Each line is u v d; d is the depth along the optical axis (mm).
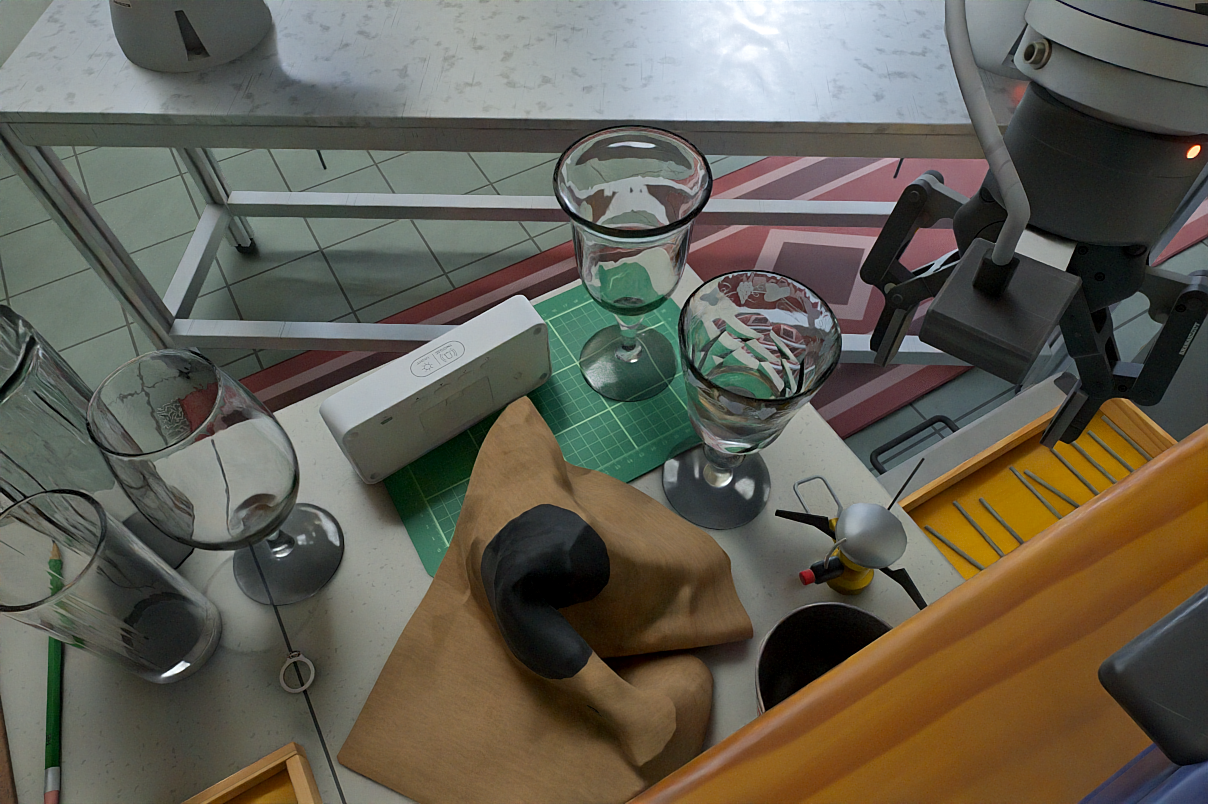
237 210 1554
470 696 469
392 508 548
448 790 442
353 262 1642
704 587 478
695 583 470
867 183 1743
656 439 573
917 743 97
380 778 449
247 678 485
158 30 984
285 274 1626
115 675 488
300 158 1829
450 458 567
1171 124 280
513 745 457
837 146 975
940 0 1086
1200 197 1014
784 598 508
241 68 1024
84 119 986
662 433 576
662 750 413
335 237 1683
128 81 1012
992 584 109
